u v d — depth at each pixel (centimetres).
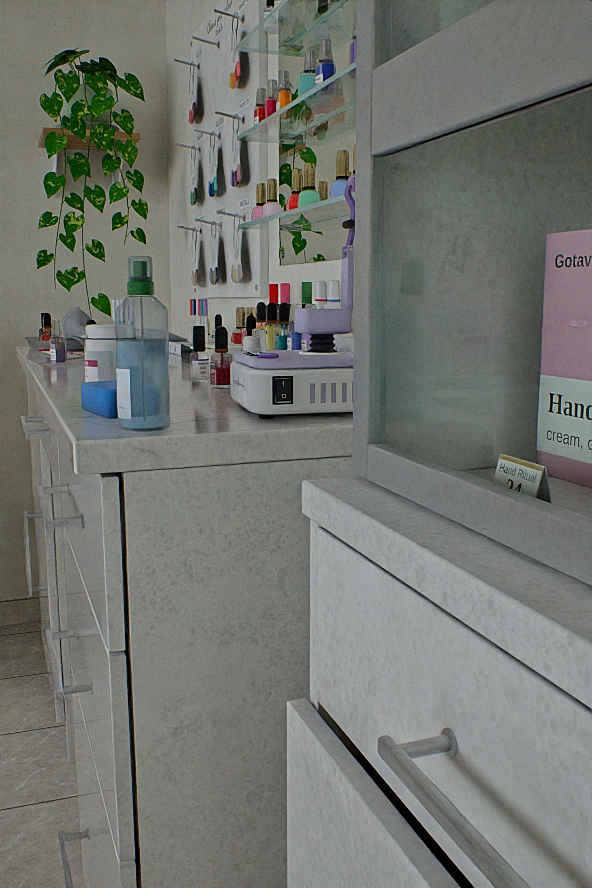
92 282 249.4
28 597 257.9
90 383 88.5
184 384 116.4
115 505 72.7
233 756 80.6
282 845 84.2
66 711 177.2
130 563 73.9
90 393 86.7
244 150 172.4
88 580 87.9
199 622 77.1
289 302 150.2
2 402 246.0
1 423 246.9
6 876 143.4
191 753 79.0
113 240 249.6
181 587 75.9
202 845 81.0
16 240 240.1
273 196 146.2
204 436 74.2
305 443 77.7
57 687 90.4
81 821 124.3
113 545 73.2
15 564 254.9
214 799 80.7
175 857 80.2
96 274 249.5
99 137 216.3
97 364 96.9
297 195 134.8
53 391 107.9
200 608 76.9
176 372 135.0
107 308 223.7
